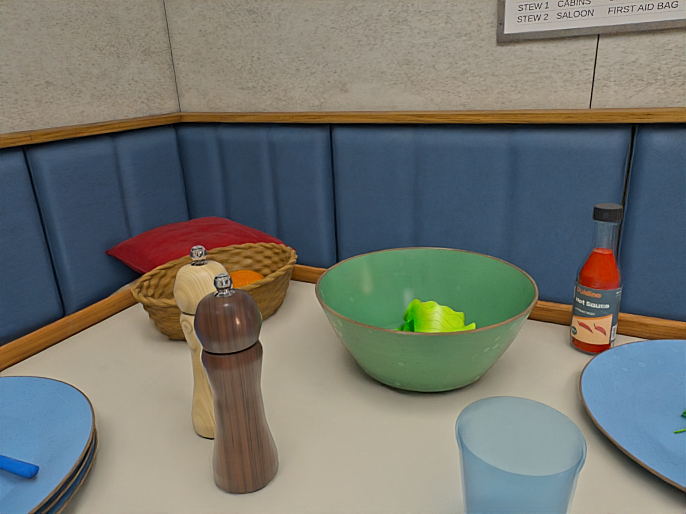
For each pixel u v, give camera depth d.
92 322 0.746
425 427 0.506
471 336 0.476
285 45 1.455
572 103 1.174
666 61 1.074
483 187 1.246
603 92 1.140
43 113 1.310
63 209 1.295
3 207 1.170
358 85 1.392
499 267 0.634
